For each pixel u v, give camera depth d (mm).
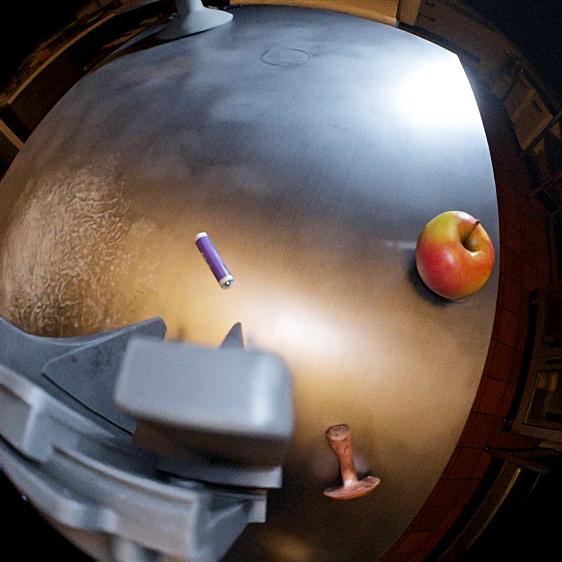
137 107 242
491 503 539
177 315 176
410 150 209
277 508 136
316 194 196
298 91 233
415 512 125
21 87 507
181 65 266
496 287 172
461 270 126
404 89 239
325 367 164
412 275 178
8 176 245
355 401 157
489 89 1641
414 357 163
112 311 177
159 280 182
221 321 174
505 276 1075
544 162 951
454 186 198
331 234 187
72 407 62
